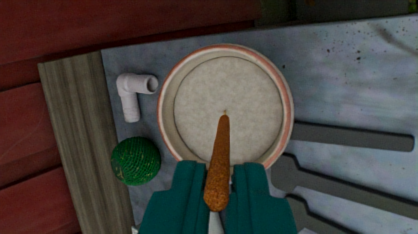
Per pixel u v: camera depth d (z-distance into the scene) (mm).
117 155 425
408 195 180
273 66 176
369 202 198
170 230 63
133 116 451
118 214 586
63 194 538
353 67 192
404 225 186
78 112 508
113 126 553
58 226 539
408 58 161
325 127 217
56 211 533
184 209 70
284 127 173
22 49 464
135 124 492
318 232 243
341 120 210
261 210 65
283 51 238
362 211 211
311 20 898
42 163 527
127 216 600
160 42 376
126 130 526
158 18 618
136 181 422
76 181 521
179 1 647
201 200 75
